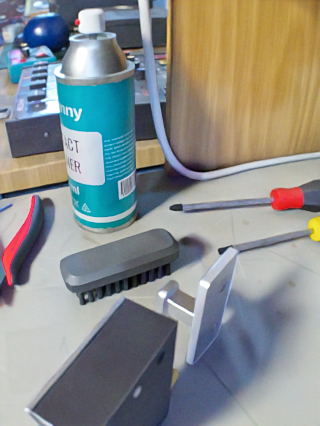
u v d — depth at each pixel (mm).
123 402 105
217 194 361
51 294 262
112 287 269
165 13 853
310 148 419
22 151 414
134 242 261
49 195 359
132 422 126
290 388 201
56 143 419
